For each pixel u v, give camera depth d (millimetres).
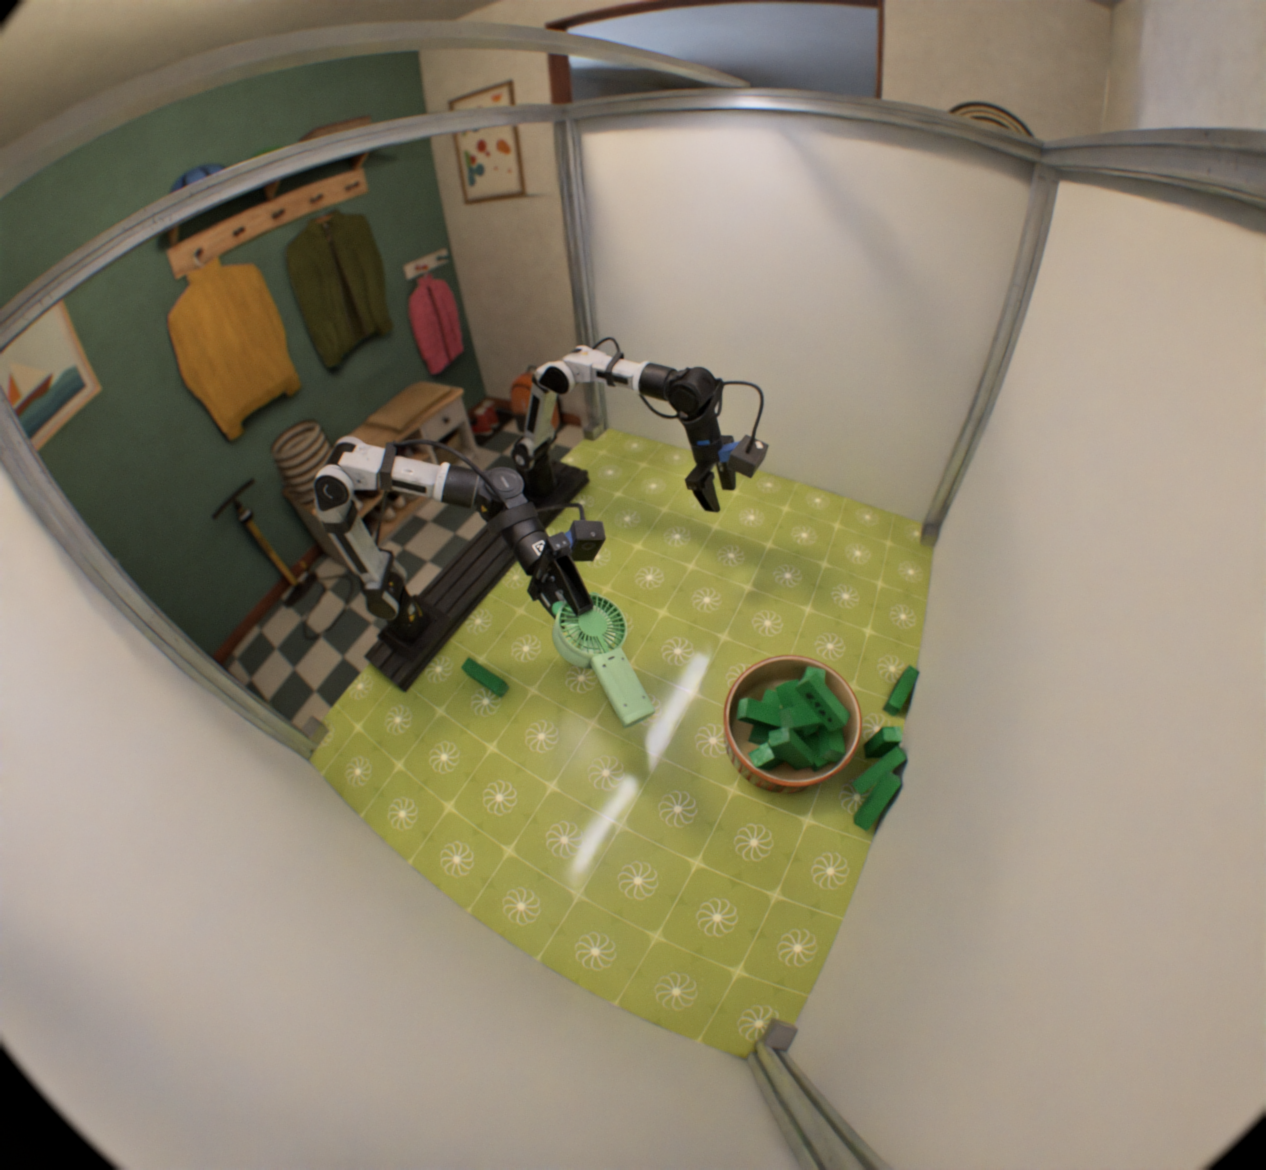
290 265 1386
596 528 677
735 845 637
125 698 231
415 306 2118
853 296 833
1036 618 400
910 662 842
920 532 1082
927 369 853
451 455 2451
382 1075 109
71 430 755
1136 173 207
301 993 134
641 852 635
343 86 1170
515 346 2568
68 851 60
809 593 973
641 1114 182
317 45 128
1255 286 100
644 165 821
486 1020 249
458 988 283
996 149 495
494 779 717
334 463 563
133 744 196
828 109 568
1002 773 344
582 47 301
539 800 695
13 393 460
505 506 641
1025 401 595
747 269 901
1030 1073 84
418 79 1464
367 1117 70
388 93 1384
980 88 827
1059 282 476
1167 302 211
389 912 358
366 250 1699
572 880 602
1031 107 776
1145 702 185
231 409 1394
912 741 668
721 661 873
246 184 334
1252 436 121
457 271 2342
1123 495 279
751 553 1057
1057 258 482
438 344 2348
